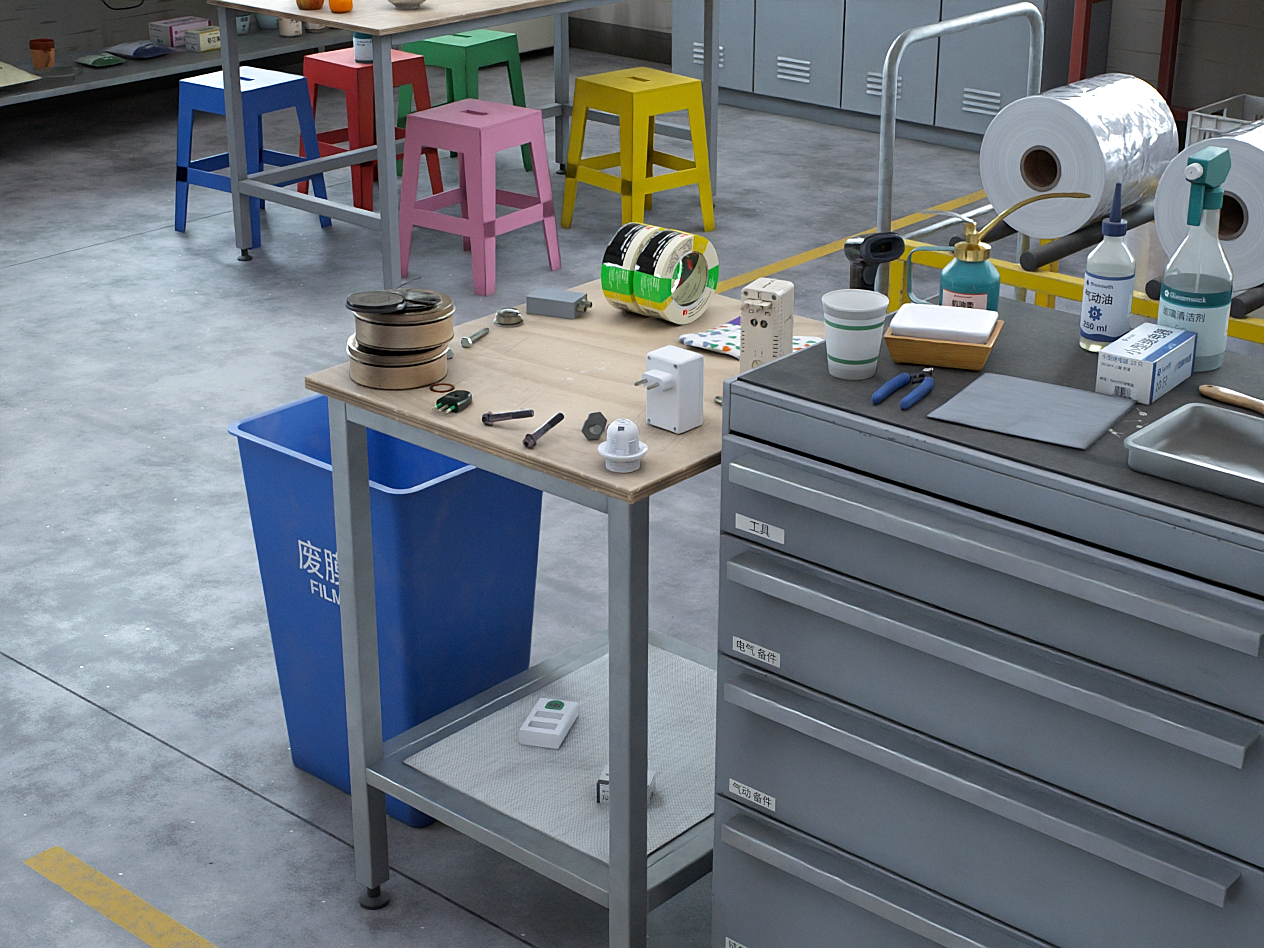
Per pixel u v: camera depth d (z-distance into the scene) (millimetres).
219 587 3873
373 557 2920
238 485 4328
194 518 4169
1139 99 4048
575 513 4197
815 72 7371
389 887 2960
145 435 4590
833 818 2383
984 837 2238
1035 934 2230
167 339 5200
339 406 2616
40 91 6813
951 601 2172
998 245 6002
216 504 4235
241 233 5799
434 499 2880
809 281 5670
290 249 5943
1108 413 2205
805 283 5653
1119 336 2390
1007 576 2114
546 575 3925
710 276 2821
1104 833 2094
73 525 4135
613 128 7362
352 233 6099
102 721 3402
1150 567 2007
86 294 5543
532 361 2668
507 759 2832
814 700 2348
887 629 2198
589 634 3698
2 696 3480
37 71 6964
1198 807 2039
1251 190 3632
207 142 7149
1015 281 3913
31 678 3539
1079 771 2125
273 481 3024
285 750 3317
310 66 6275
